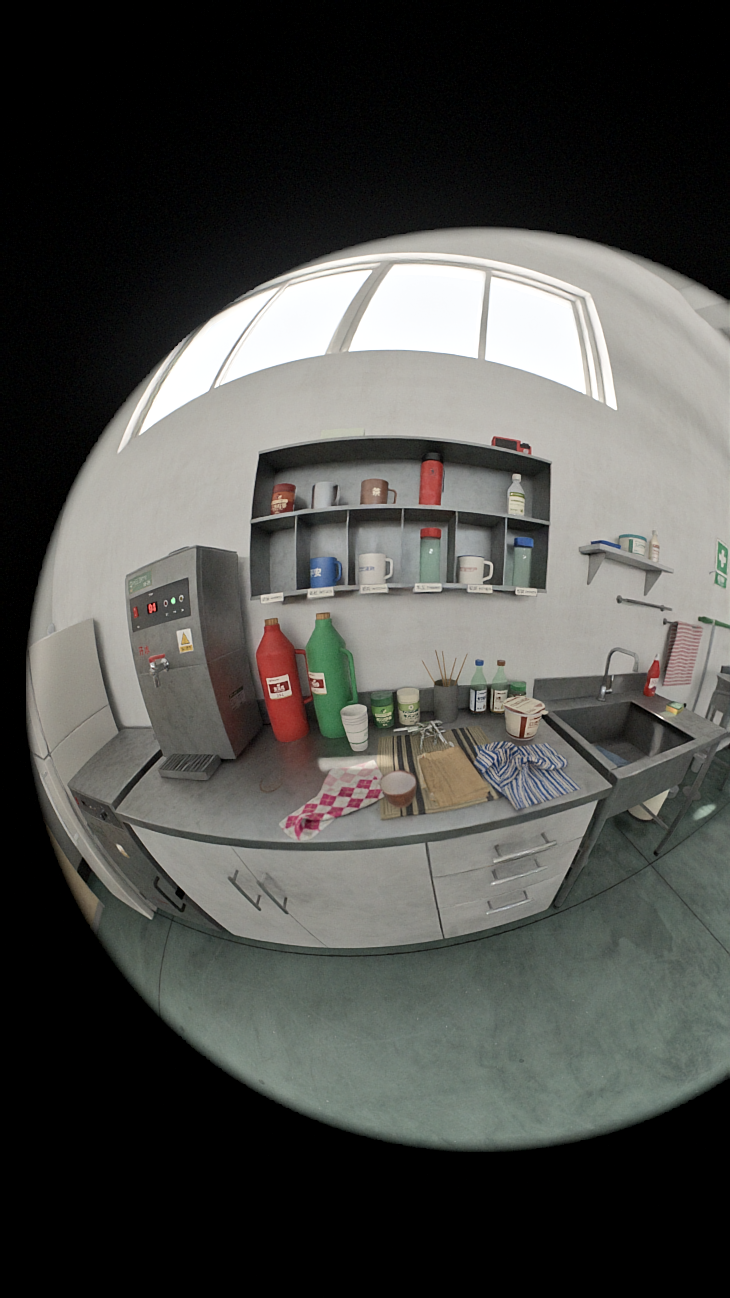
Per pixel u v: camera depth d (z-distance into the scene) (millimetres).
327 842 400
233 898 406
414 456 620
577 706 1056
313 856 428
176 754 453
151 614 322
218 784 448
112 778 243
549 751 728
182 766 421
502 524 713
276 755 614
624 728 1188
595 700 1126
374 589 649
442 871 549
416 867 519
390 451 571
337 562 627
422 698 933
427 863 523
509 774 611
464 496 735
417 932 666
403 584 669
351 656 681
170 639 373
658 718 982
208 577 410
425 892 570
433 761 643
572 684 1115
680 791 1632
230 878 341
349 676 760
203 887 362
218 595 468
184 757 457
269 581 635
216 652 482
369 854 465
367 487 559
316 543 653
